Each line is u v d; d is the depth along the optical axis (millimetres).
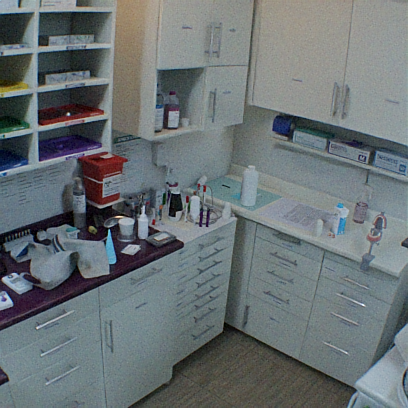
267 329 2690
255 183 2518
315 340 2478
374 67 1967
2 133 1463
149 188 2466
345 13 1975
